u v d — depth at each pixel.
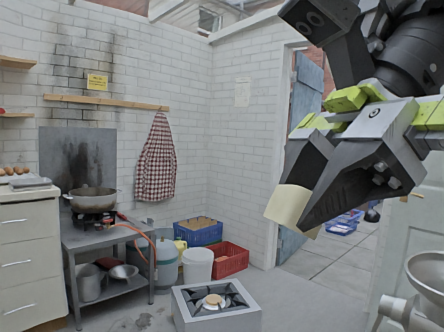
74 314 1.631
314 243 3.393
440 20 0.187
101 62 2.146
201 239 2.695
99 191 2.103
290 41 2.322
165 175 2.637
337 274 2.627
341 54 0.193
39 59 1.814
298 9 0.185
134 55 2.334
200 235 2.757
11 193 1.305
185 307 1.692
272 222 2.605
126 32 2.251
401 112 0.145
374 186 0.172
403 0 0.213
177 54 2.635
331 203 0.174
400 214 1.438
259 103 2.575
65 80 1.974
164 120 2.537
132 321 1.814
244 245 2.796
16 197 1.322
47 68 1.866
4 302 1.342
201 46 2.823
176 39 2.604
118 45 2.222
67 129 2.026
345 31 0.177
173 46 2.591
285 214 0.184
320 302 2.154
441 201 1.277
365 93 0.185
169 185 2.682
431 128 0.136
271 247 2.650
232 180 2.855
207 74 2.928
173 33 2.571
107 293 1.828
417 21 0.195
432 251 0.404
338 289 2.353
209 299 1.797
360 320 1.899
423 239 1.348
